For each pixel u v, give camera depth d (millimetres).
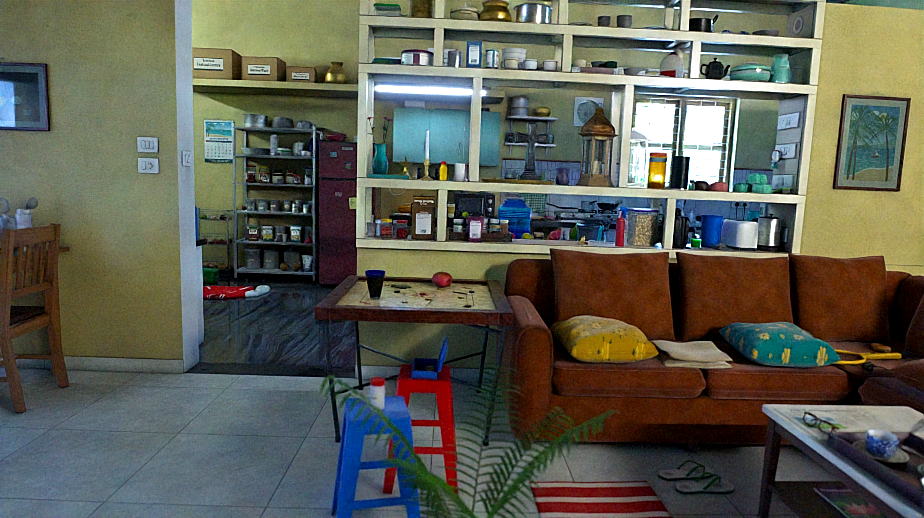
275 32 6664
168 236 3419
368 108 3569
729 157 7106
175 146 3351
